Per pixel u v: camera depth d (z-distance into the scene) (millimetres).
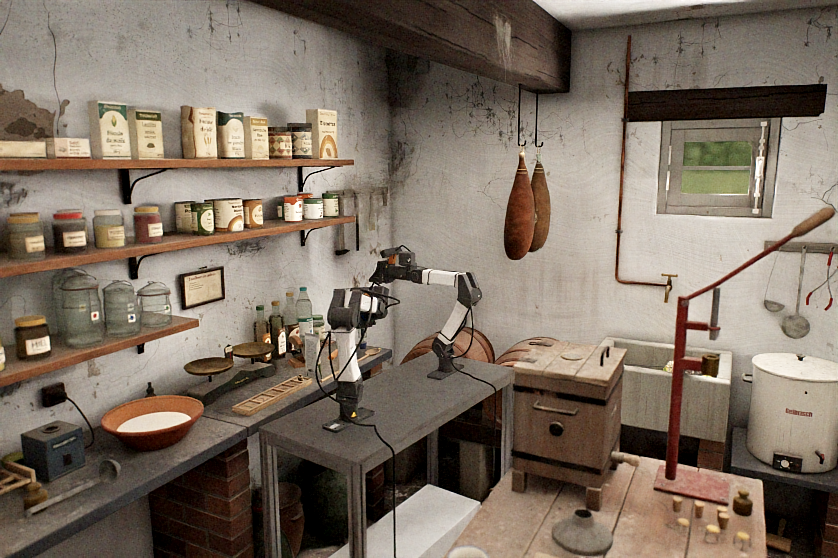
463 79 3425
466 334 3371
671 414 1656
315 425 2100
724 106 2867
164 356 2322
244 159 2235
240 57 2548
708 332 3058
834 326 2812
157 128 1970
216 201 2235
